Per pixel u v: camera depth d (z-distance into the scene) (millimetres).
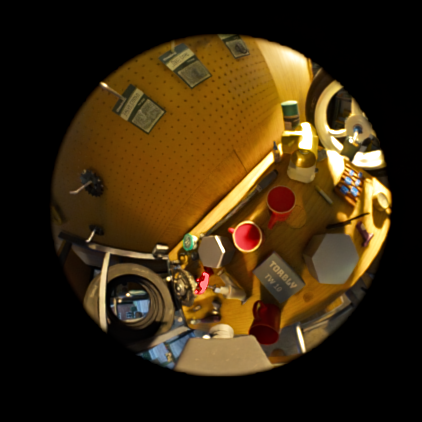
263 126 248
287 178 263
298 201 217
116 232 233
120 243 278
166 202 310
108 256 212
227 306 203
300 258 157
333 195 136
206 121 172
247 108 171
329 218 134
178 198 307
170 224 399
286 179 265
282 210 169
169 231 430
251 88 118
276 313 98
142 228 306
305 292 101
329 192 148
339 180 117
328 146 208
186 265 413
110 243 237
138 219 268
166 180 240
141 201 235
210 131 198
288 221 220
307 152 136
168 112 118
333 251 72
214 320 168
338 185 119
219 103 143
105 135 63
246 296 175
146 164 178
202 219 488
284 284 126
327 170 159
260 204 302
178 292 275
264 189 312
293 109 118
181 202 325
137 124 95
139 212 254
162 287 382
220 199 442
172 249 583
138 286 765
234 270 262
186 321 228
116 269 222
